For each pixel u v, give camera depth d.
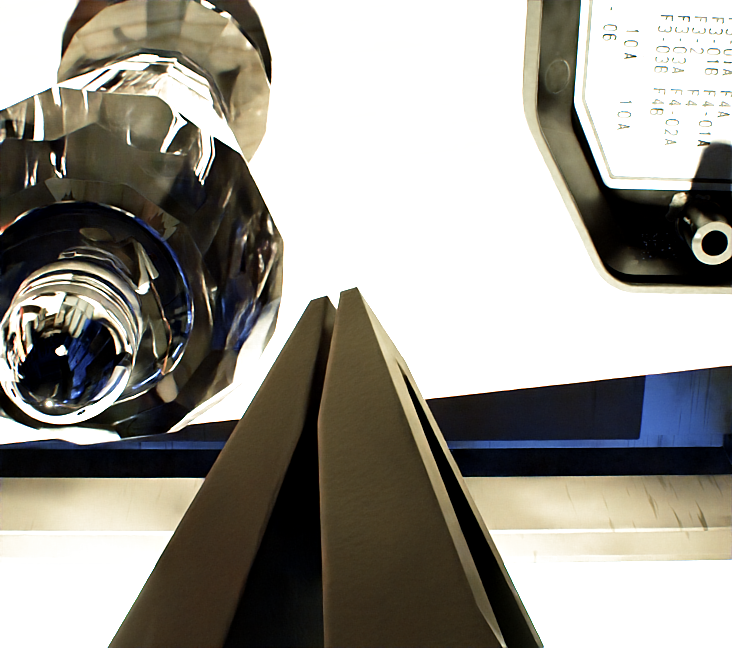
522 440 1.146
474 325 0.336
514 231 0.327
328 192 0.322
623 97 0.312
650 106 0.313
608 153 0.317
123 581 0.441
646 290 0.317
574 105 0.313
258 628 0.098
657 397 1.246
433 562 0.092
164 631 0.097
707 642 0.456
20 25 0.305
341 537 0.097
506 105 0.315
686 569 0.445
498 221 0.326
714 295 0.334
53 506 0.469
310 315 0.119
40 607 0.444
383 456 0.102
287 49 0.309
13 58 0.308
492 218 0.325
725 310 0.336
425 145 0.318
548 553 0.445
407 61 0.311
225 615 0.096
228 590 0.098
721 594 0.449
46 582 0.441
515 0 0.306
